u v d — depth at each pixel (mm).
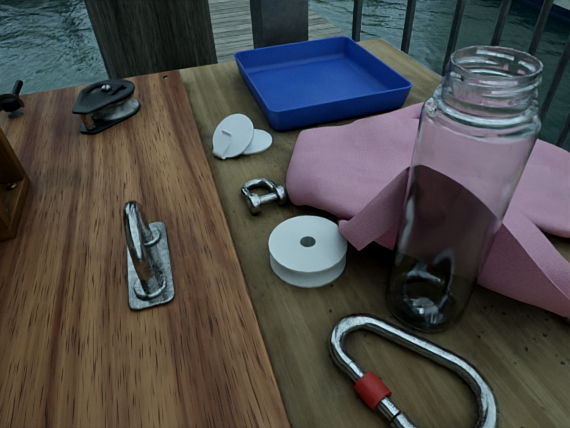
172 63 970
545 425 210
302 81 541
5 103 449
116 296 263
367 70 543
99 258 289
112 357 230
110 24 913
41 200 343
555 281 227
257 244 319
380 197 242
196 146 398
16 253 297
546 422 211
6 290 271
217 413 205
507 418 214
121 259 288
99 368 226
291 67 578
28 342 240
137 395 213
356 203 305
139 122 441
